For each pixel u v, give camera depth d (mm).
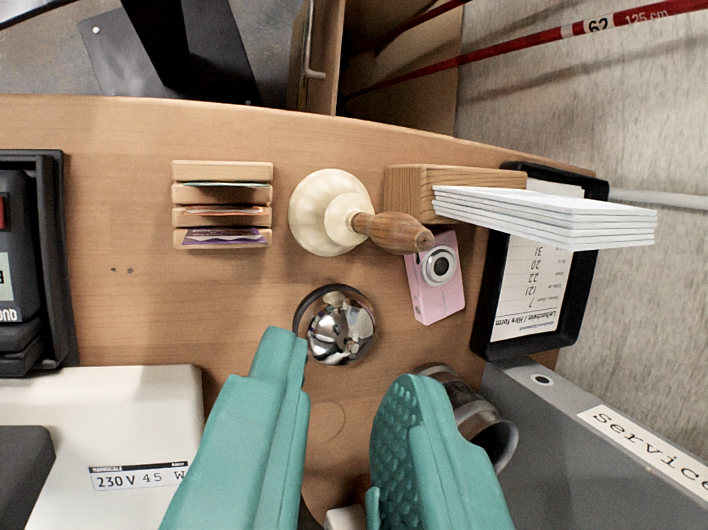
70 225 259
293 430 57
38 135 234
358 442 415
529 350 444
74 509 257
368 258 360
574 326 476
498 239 390
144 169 270
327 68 664
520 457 389
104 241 272
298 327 330
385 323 386
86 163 253
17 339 206
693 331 340
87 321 280
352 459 418
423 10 814
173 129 271
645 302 398
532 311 459
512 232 214
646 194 382
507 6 596
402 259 374
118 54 952
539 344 465
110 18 915
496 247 393
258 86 1138
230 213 219
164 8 552
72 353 271
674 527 218
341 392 387
